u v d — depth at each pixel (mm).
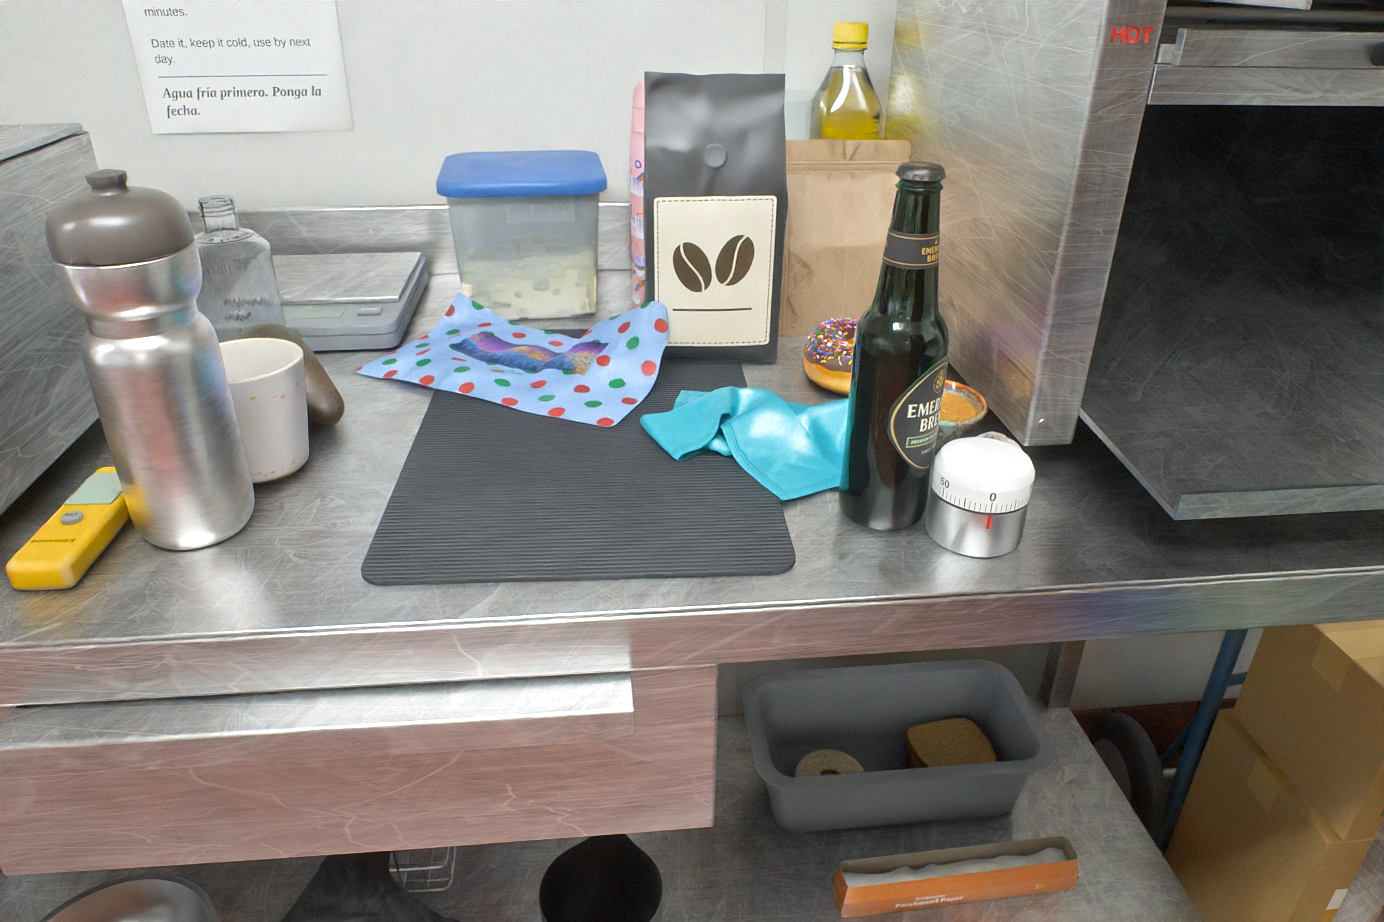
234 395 633
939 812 1277
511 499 660
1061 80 618
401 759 600
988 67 729
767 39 1060
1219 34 571
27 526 630
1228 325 772
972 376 788
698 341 871
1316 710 1154
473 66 1043
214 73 1017
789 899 1184
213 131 1044
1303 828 1161
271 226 1076
